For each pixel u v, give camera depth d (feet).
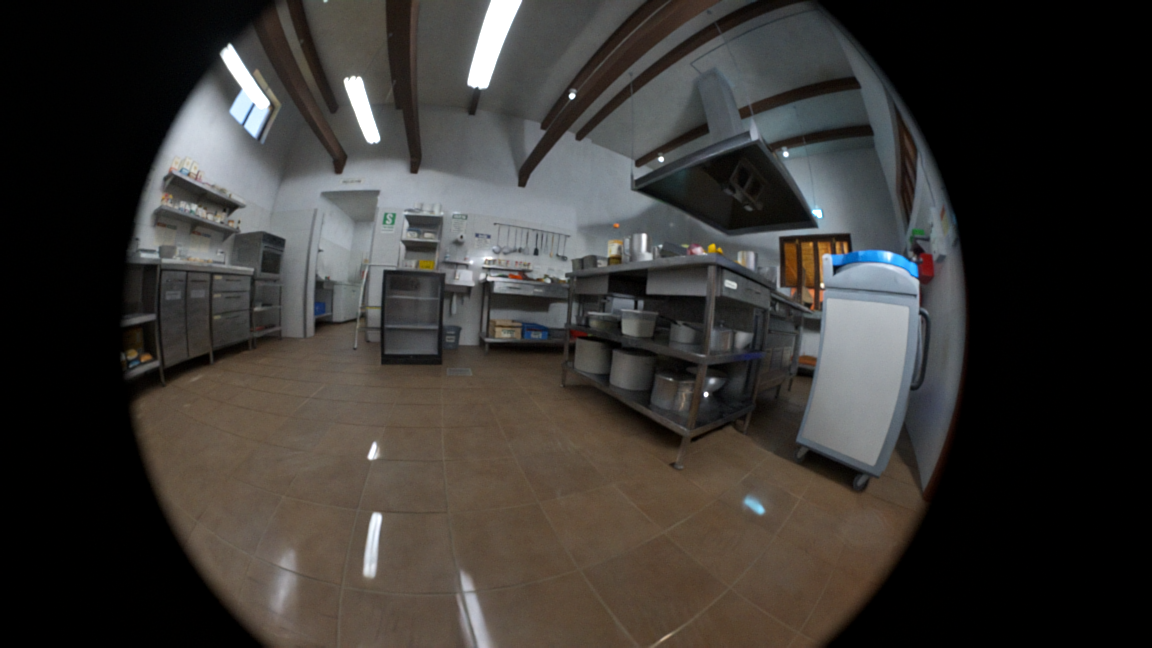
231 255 4.648
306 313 8.665
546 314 12.892
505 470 3.020
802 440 2.471
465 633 0.828
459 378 6.673
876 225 4.108
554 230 12.526
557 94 8.971
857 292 1.762
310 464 2.073
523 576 1.461
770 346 4.456
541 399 5.753
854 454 1.450
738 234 9.032
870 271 1.479
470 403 5.115
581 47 5.841
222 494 0.722
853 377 1.776
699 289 3.178
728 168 5.738
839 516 1.044
